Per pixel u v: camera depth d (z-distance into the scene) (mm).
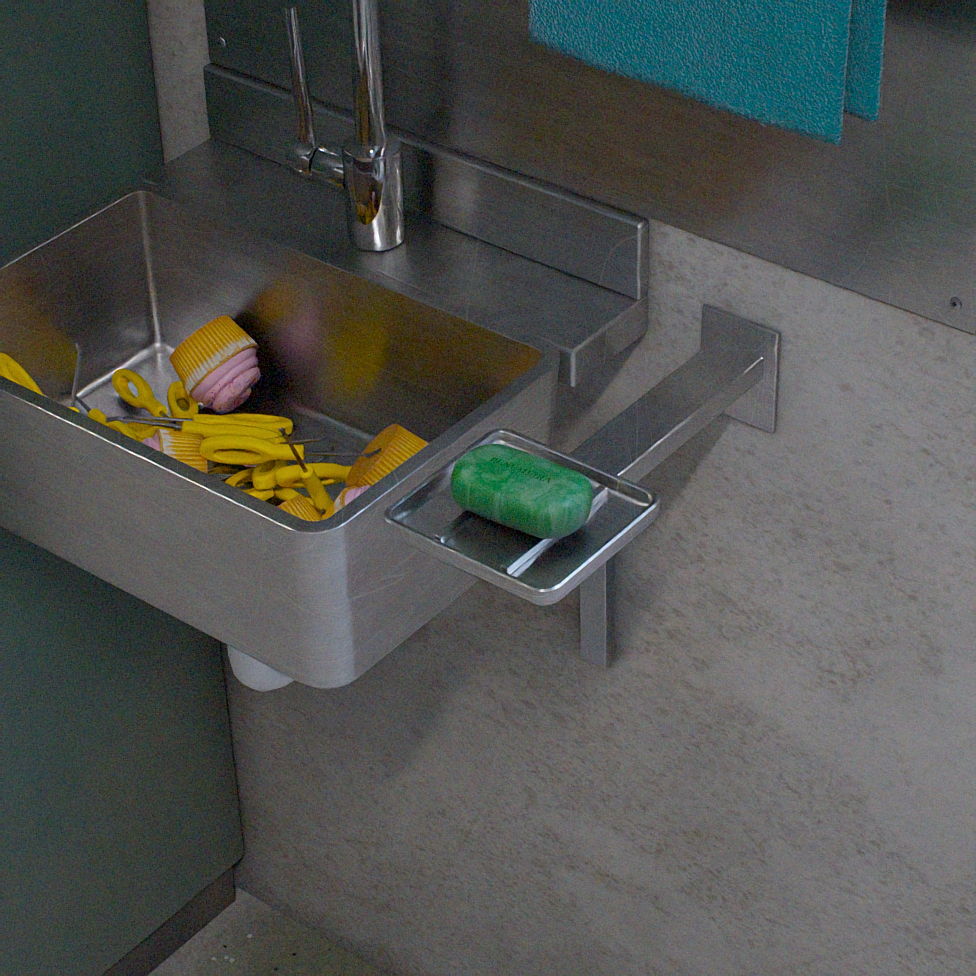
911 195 1511
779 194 1576
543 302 1692
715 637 1826
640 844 2006
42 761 2101
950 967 1841
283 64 1812
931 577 1660
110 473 1596
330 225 1783
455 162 1735
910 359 1579
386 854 2252
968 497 1605
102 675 2125
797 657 1781
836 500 1681
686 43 1444
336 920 2365
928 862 1800
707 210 1622
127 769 2201
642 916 2052
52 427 1610
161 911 2323
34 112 1822
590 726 1971
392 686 2116
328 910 2365
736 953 1997
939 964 1847
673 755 1924
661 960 2066
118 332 1861
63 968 2231
